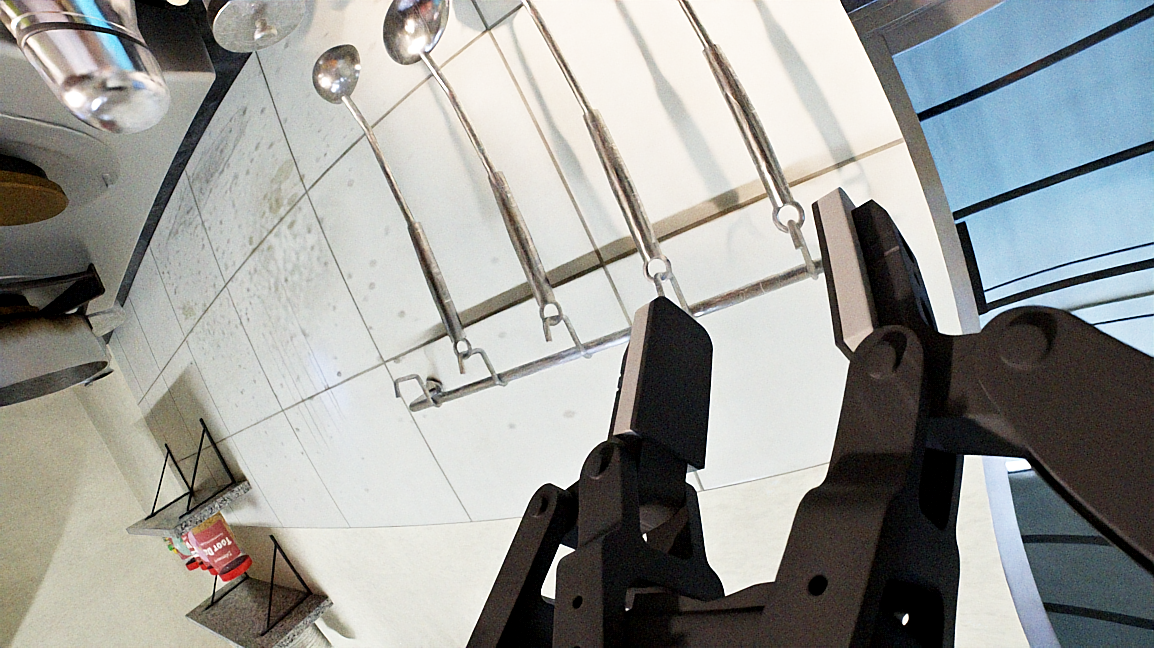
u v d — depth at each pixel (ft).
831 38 0.915
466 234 1.517
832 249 0.263
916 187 0.940
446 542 2.173
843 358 1.147
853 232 0.262
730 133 1.099
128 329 3.525
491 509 1.893
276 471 2.725
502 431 1.721
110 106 0.565
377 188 1.616
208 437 3.165
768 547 1.451
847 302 0.236
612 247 1.328
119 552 5.929
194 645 6.266
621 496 0.297
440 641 2.632
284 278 2.022
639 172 1.229
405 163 1.532
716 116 1.100
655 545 0.337
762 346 1.235
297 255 1.928
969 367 0.172
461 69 1.338
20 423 5.561
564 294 1.438
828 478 0.191
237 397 2.658
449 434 1.848
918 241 0.976
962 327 1.402
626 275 1.337
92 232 1.665
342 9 1.441
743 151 1.101
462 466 1.879
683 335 0.404
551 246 1.406
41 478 5.557
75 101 0.547
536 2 1.178
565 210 1.351
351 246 1.760
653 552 0.283
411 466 2.027
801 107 1.005
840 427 0.200
